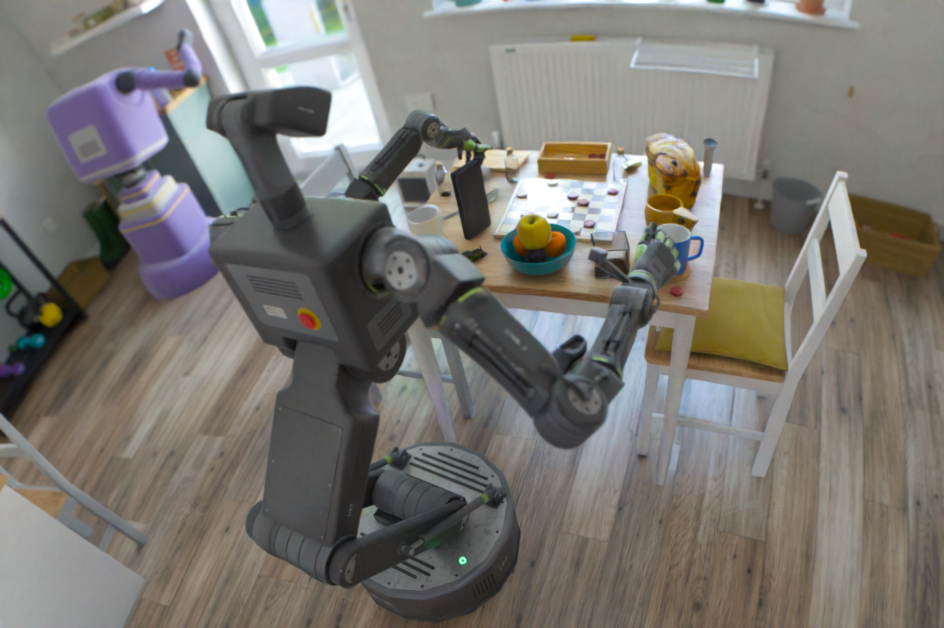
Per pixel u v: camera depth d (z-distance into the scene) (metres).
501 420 1.982
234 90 2.395
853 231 0.962
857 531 1.588
